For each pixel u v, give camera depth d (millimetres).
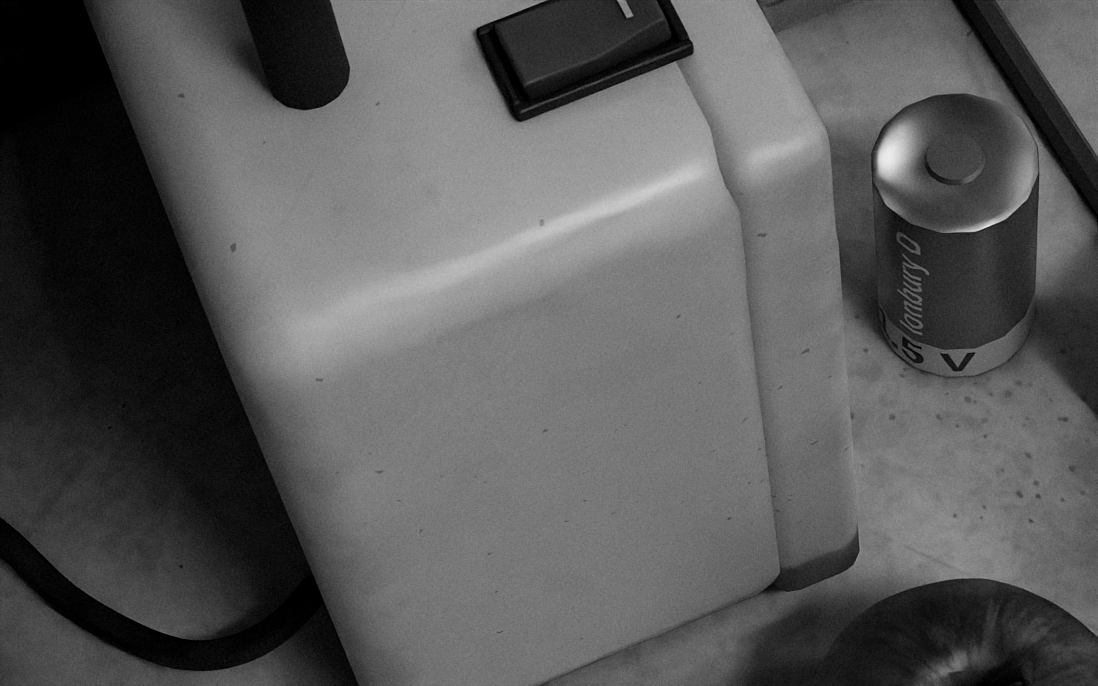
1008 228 621
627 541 583
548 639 603
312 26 495
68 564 668
